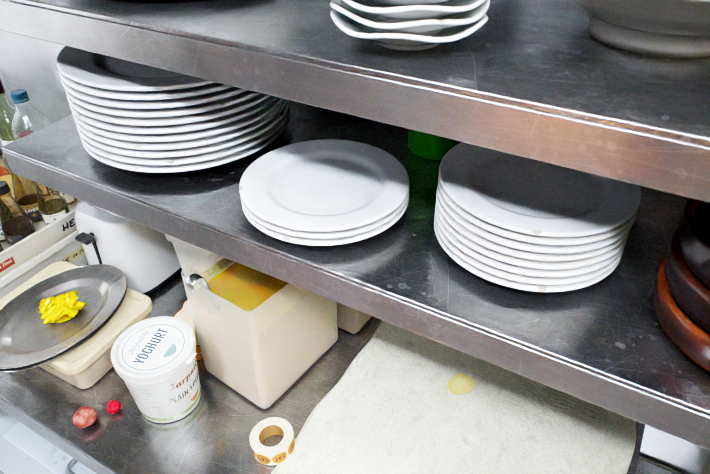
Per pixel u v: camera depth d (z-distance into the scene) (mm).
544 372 545
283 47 503
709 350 490
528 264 555
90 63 758
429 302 583
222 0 624
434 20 443
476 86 432
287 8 598
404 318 604
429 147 802
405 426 950
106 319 1025
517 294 591
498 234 549
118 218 1108
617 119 387
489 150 662
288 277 668
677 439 1016
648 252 644
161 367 886
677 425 500
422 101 453
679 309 517
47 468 1109
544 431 941
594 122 396
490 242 567
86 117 747
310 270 640
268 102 781
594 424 950
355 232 631
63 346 966
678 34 447
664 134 376
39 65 1421
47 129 898
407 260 636
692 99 411
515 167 640
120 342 927
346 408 979
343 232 630
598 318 563
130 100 711
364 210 651
